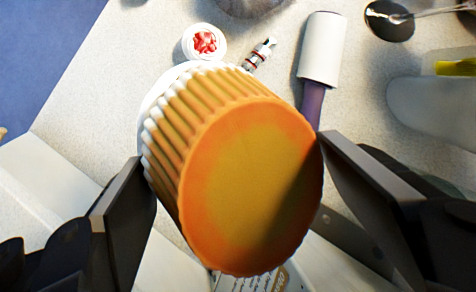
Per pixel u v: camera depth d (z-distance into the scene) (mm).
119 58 351
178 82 87
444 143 279
